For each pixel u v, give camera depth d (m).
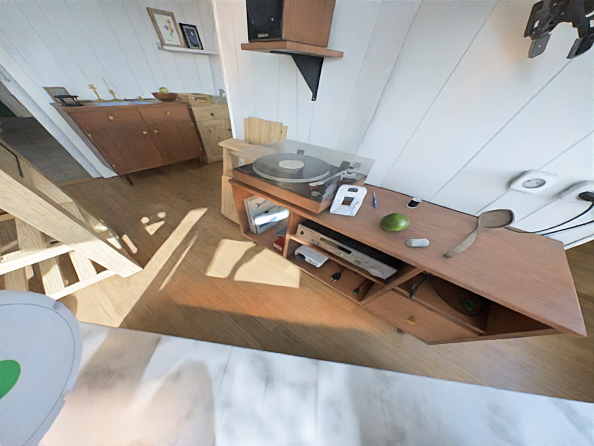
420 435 0.229
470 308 0.571
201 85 2.006
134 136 1.587
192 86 1.956
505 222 0.574
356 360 0.769
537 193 0.557
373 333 0.853
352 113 0.718
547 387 0.723
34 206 0.599
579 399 0.699
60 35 1.264
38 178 0.826
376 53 0.572
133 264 1.008
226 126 2.113
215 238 1.297
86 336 0.300
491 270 0.475
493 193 0.618
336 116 0.760
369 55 0.585
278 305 0.939
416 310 0.627
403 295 0.626
